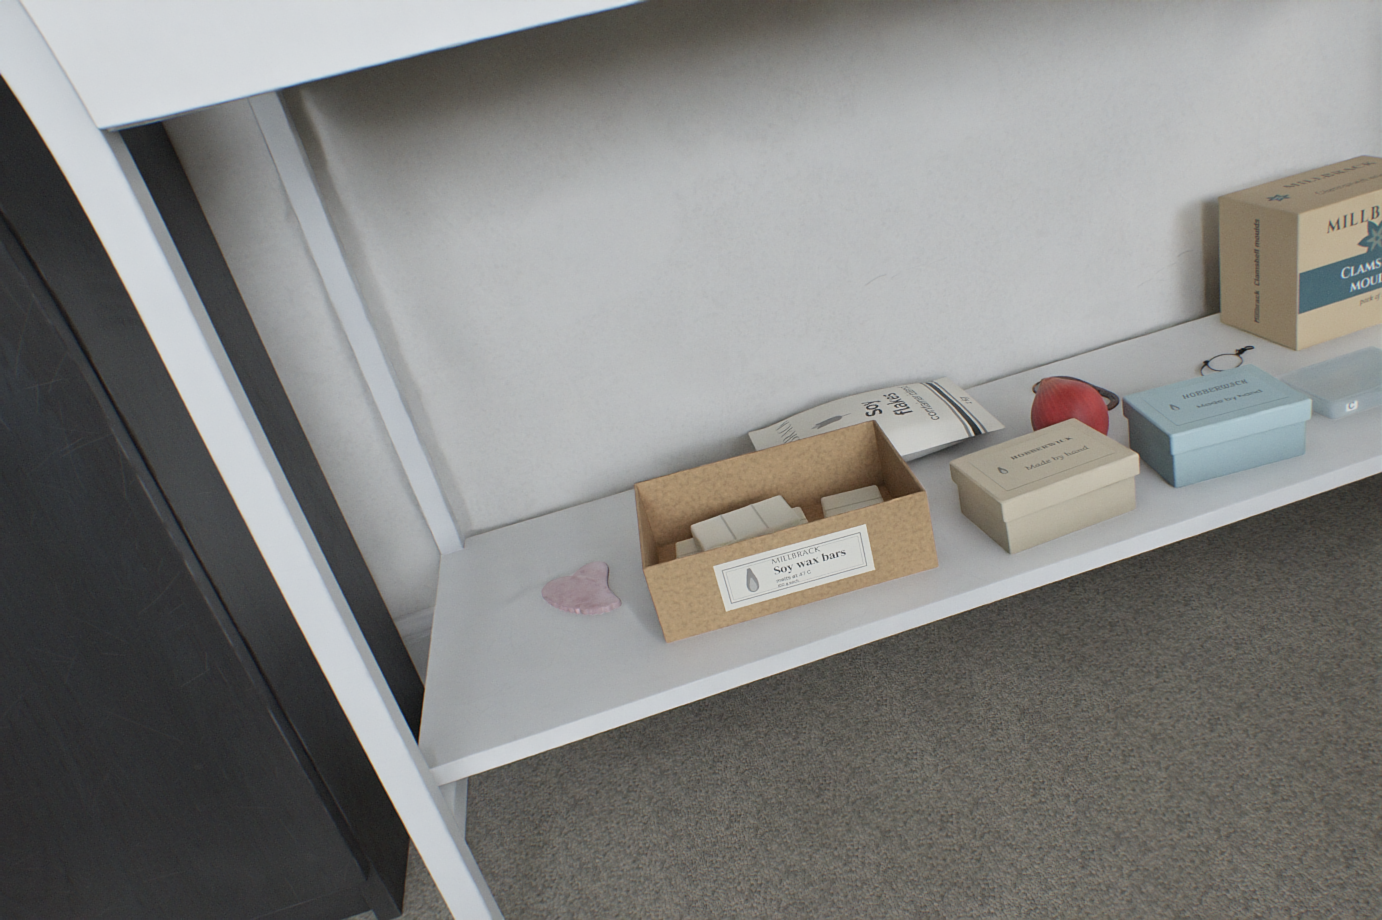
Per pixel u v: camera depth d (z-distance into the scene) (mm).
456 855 731
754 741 1005
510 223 1034
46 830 758
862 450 998
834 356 1181
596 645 875
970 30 1071
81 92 484
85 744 738
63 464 658
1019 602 1118
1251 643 983
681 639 855
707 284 1109
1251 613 1022
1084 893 774
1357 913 710
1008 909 776
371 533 1128
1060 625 1068
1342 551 1080
